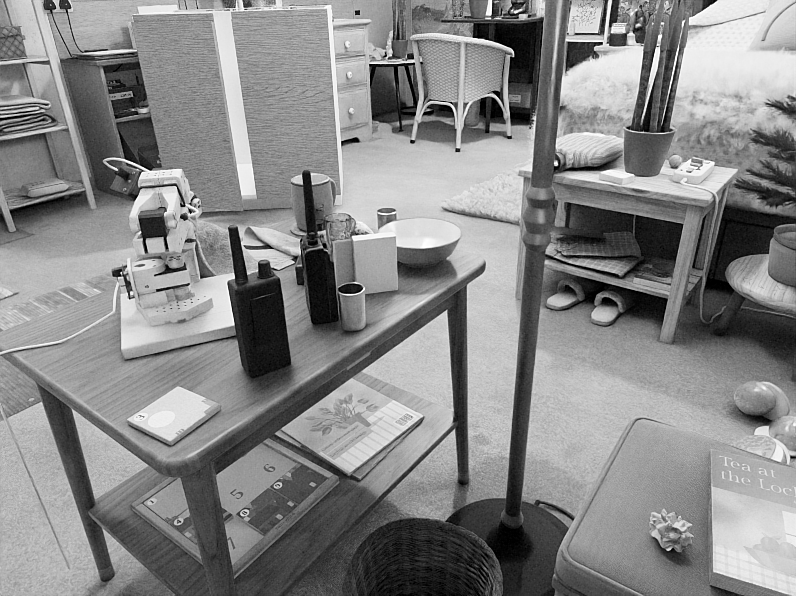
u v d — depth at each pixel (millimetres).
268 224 2720
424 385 1579
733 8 2719
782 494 714
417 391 1556
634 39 3324
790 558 635
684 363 1637
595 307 1935
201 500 667
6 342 820
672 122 1795
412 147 3976
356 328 816
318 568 1086
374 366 1666
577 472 1282
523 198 1840
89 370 752
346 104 3913
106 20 3110
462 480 1252
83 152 3197
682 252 1601
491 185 3038
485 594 838
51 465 1346
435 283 947
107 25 3120
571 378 1589
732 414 1439
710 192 1526
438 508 1203
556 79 688
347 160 3717
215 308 853
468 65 3655
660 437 836
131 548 921
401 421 1157
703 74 1800
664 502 731
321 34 2487
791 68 1720
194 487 658
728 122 1727
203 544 696
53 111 3028
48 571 1096
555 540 1079
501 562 1032
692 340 1740
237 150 3286
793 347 1692
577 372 1613
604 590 655
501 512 1138
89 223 2801
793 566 626
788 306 1461
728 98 1730
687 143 1834
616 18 4014
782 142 1484
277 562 891
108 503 1004
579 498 1217
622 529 703
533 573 1016
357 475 1038
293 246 1071
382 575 896
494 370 1632
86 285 2182
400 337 929
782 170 1584
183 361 764
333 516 966
